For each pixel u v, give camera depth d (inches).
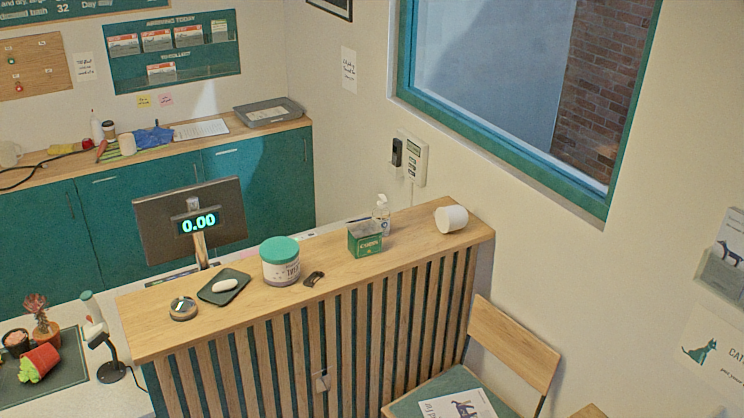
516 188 75.11
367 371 86.42
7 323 78.11
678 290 57.02
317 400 82.48
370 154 108.74
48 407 66.21
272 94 136.14
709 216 52.04
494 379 91.12
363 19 98.18
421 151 90.42
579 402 74.54
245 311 65.34
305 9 117.56
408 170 95.04
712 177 50.82
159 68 118.43
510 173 75.88
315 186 137.80
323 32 112.97
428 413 81.16
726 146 48.91
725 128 48.57
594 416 70.23
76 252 113.40
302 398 80.48
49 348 69.88
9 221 103.32
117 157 110.81
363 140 109.78
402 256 75.23
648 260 59.46
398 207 104.46
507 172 76.10
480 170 80.80
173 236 70.04
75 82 111.39
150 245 68.85
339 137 118.88
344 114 114.09
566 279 71.13
